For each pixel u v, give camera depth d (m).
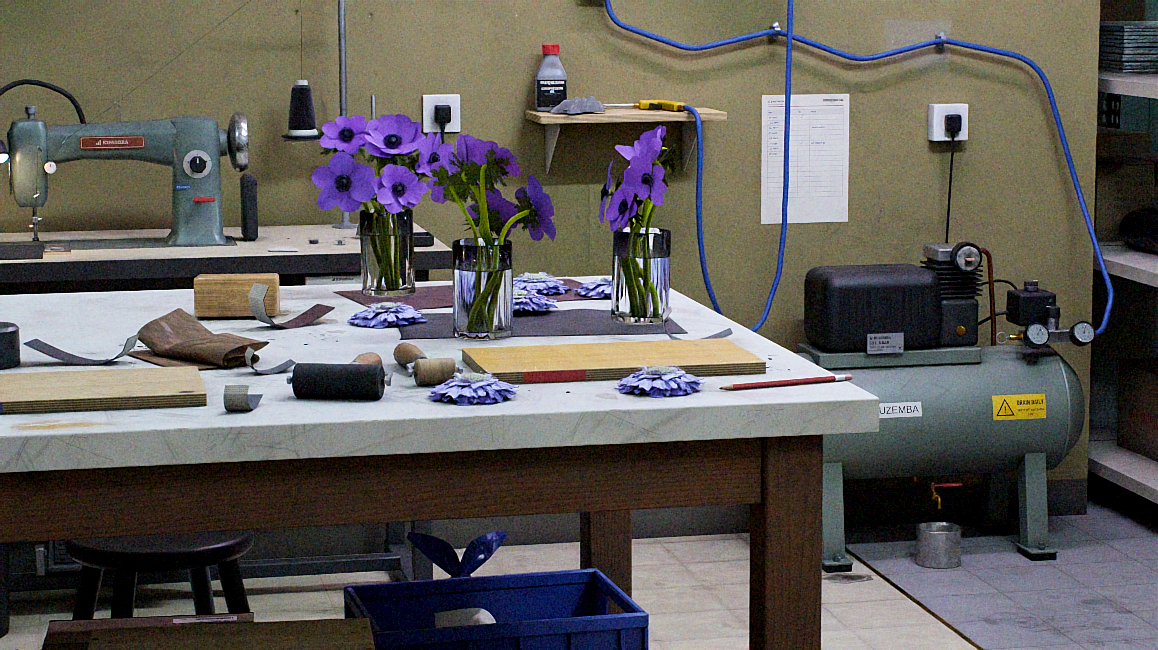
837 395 2.771
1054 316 5.457
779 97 5.585
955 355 5.435
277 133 5.358
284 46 5.335
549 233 3.157
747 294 5.637
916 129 5.667
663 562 5.441
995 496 5.693
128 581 3.702
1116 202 6.197
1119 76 5.932
